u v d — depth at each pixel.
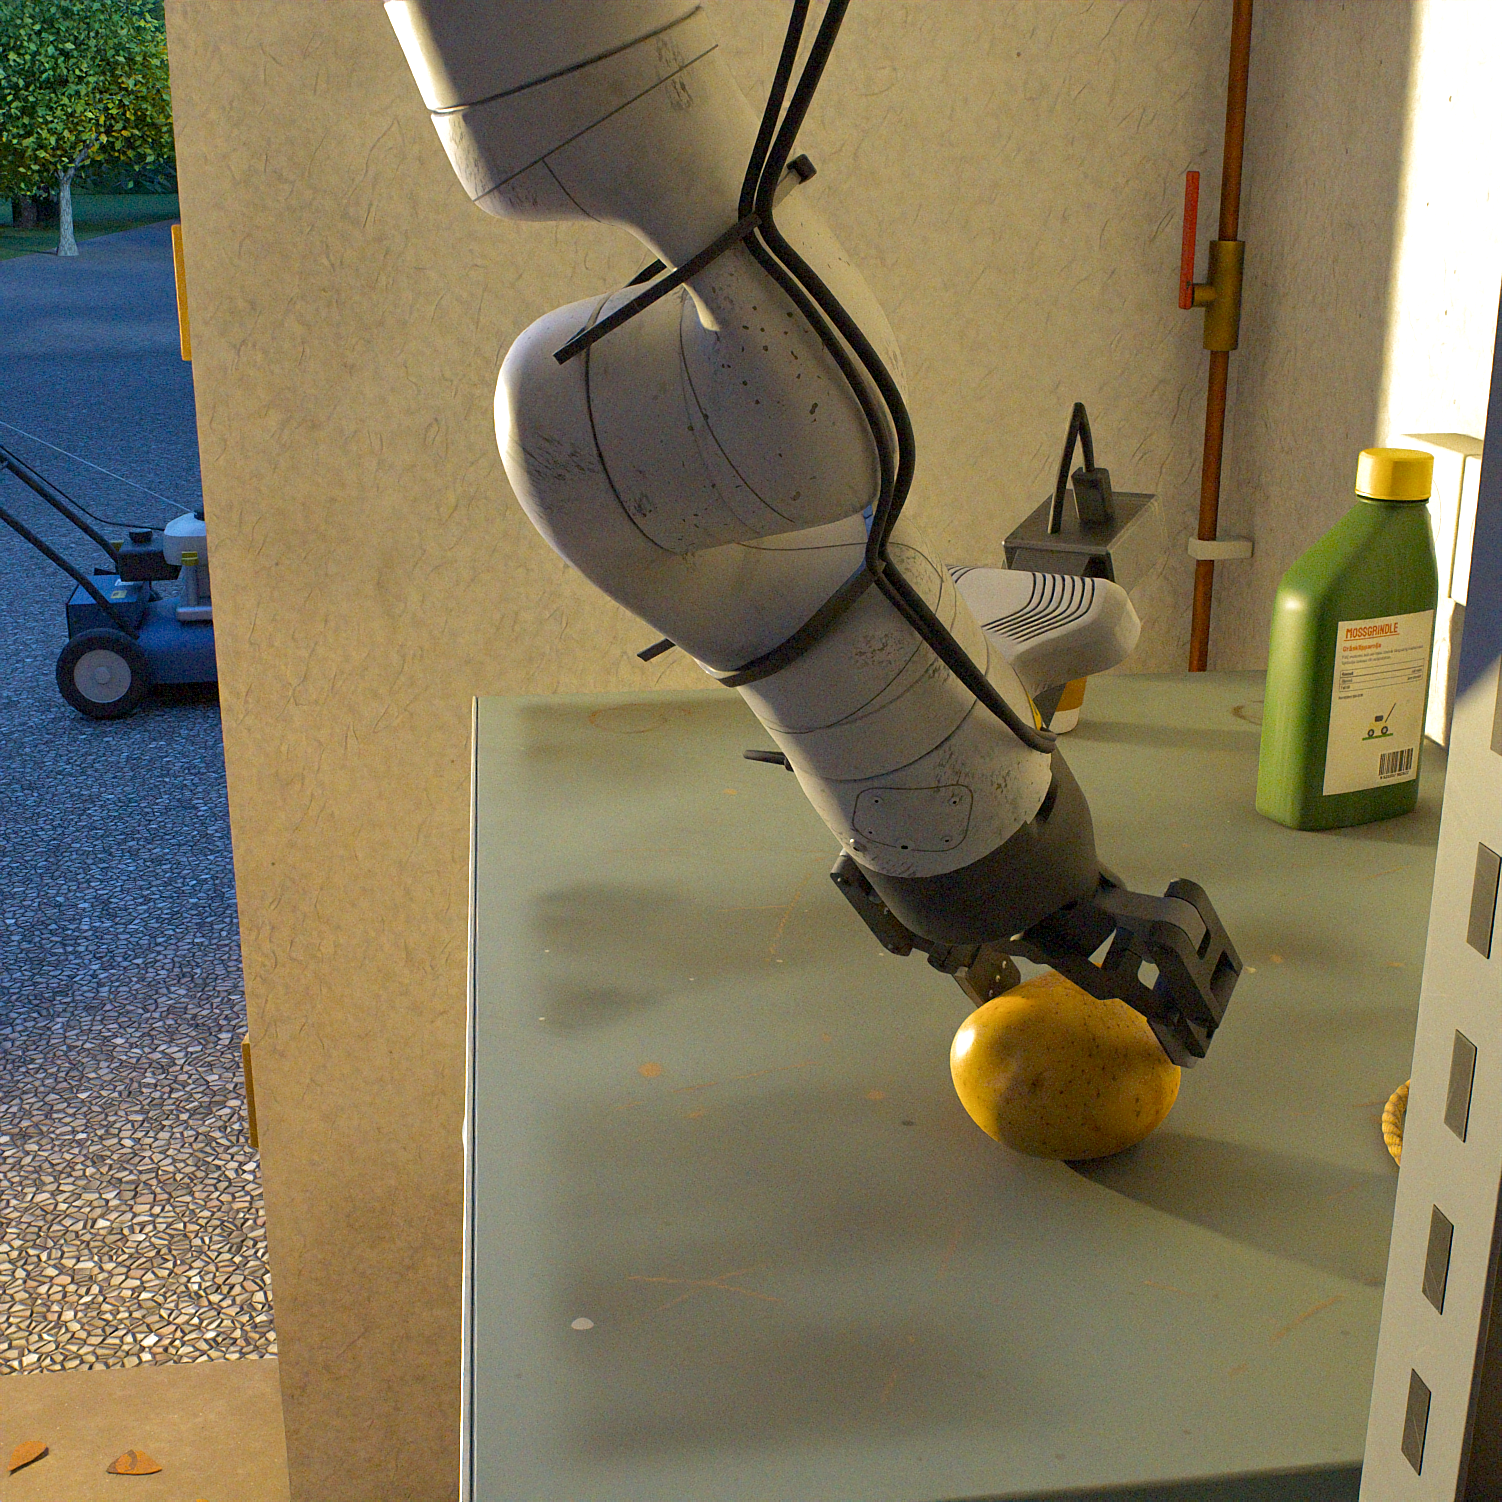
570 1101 0.758
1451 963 0.369
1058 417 1.510
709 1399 0.578
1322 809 1.049
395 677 1.504
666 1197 0.689
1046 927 0.648
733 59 1.399
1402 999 0.848
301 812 1.526
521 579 1.493
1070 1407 0.574
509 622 1.502
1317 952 0.897
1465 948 0.363
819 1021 0.827
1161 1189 0.694
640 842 1.038
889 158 1.434
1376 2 1.253
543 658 1.515
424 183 1.397
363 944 1.566
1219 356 1.455
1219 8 1.432
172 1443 1.874
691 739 1.216
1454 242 1.166
